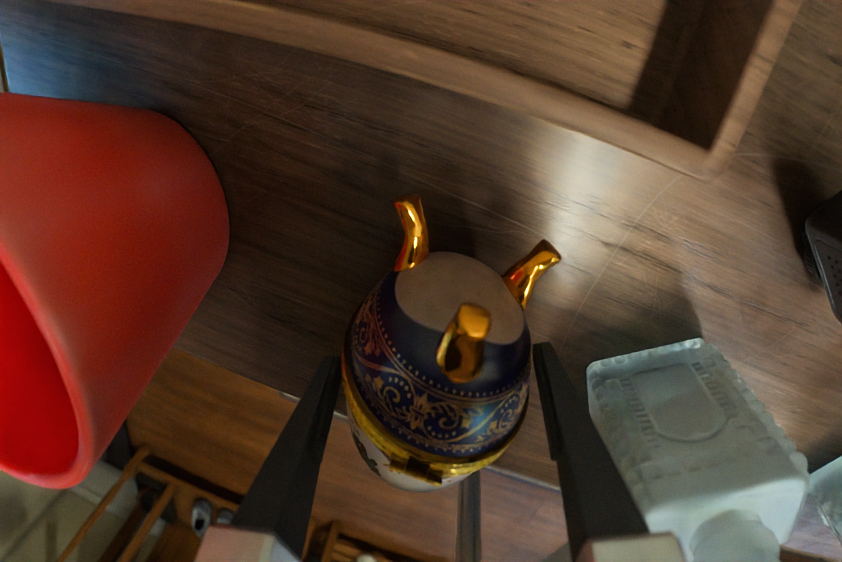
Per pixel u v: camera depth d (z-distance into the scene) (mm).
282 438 101
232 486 1626
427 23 111
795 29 97
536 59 111
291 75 129
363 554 1550
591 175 128
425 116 129
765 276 132
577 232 138
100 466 1749
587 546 65
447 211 142
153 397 1456
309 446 101
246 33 90
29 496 1396
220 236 147
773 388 151
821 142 109
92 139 92
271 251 161
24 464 101
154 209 105
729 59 81
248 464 1531
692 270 136
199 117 140
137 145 107
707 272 135
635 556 62
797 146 111
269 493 88
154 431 1557
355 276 160
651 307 145
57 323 69
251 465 1530
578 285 146
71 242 75
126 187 96
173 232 112
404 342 98
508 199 137
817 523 184
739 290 136
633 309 147
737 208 124
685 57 101
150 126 121
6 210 62
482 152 131
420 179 138
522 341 105
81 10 127
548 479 194
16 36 134
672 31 101
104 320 82
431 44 114
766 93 107
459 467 105
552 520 1397
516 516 1414
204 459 1575
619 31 104
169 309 112
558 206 135
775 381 150
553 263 107
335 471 1454
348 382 112
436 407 96
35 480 98
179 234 115
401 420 100
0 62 937
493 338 98
